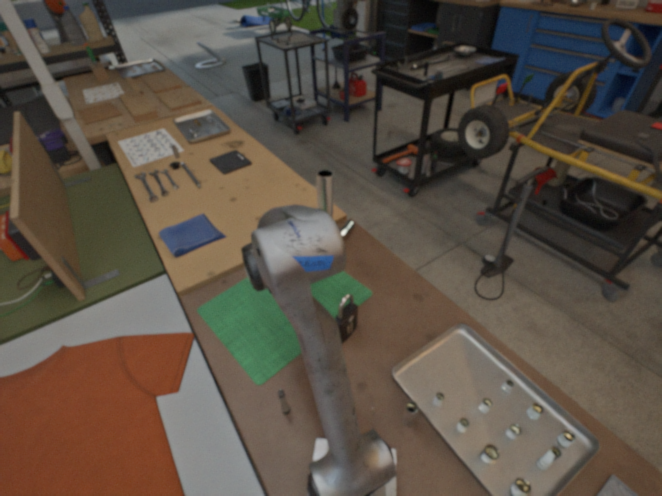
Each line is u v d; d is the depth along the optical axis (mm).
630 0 3045
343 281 900
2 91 2617
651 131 1651
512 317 1853
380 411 658
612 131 1672
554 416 632
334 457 447
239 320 828
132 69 2475
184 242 1033
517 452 593
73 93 2159
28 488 680
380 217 2540
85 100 2051
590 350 1691
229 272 969
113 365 867
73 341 932
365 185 2860
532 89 3779
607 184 2027
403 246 2301
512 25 3662
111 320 976
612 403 1506
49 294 1062
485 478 569
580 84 2122
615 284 1824
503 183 2134
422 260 2198
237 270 981
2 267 1164
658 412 1470
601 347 1700
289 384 707
